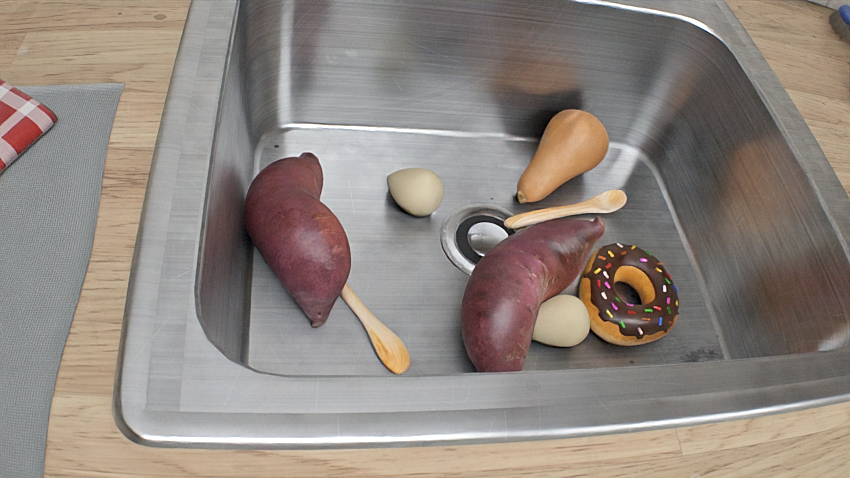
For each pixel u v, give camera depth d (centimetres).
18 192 36.0
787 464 34.2
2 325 30.8
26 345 30.5
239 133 52.8
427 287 58.2
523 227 64.3
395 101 67.0
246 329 52.4
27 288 32.4
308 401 31.9
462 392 33.7
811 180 50.6
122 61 44.6
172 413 30.1
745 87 59.1
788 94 58.5
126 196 37.6
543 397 34.3
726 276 60.8
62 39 45.1
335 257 49.9
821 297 48.5
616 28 63.0
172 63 45.3
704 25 62.6
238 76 51.6
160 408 30.1
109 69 43.9
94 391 30.1
